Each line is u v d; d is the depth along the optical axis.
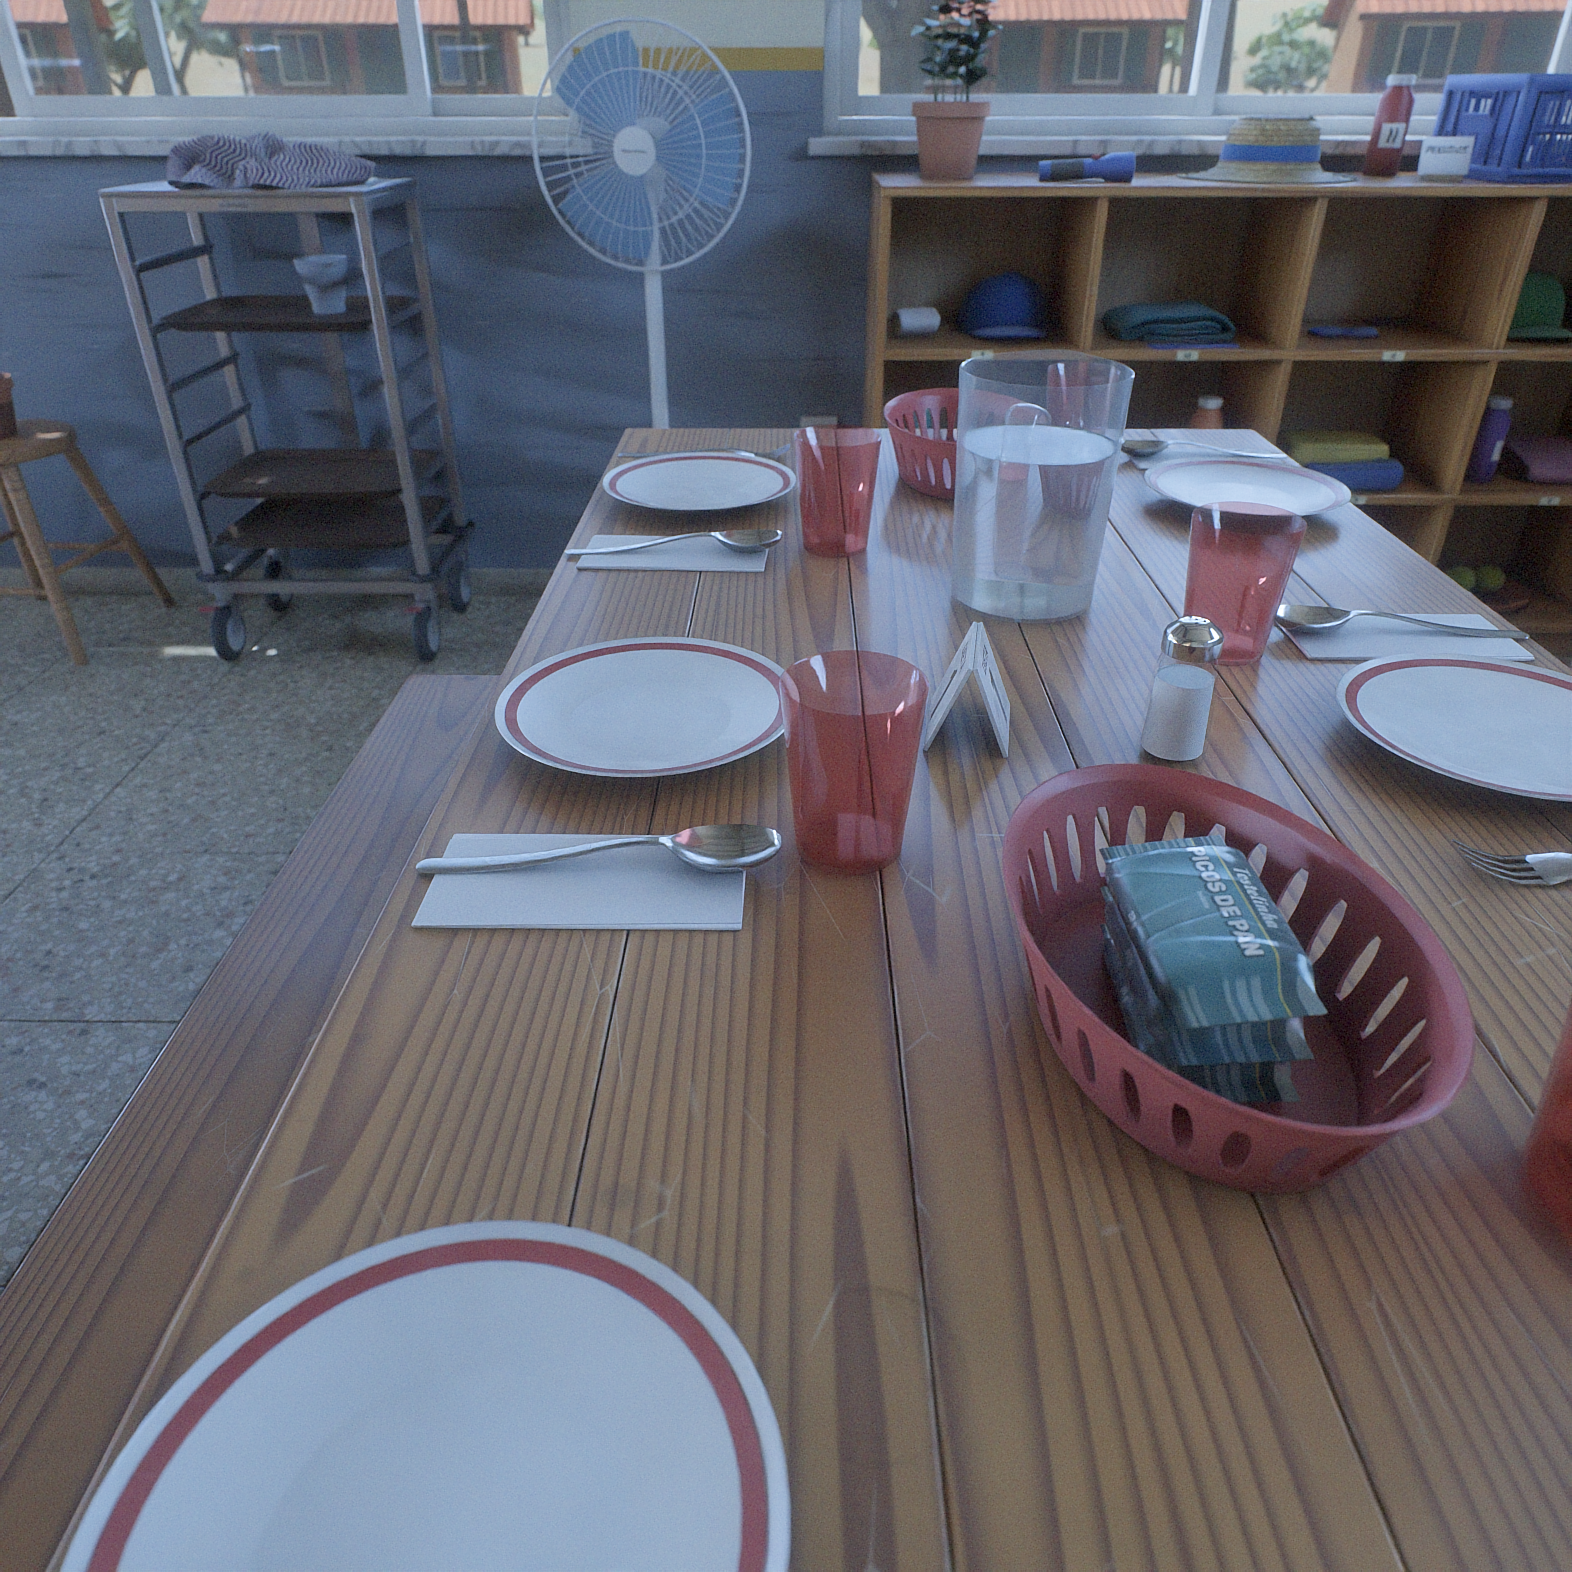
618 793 0.662
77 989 1.618
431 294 2.465
